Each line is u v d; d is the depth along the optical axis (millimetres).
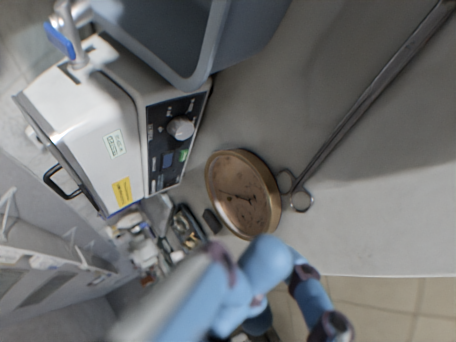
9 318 1787
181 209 335
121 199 232
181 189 272
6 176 265
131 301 7740
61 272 1498
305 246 94
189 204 291
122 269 3393
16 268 887
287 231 108
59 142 74
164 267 1185
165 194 346
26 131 151
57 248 773
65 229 825
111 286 5616
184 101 51
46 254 635
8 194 339
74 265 1551
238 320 68
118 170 152
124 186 195
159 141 109
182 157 147
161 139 106
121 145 105
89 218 829
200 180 193
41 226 660
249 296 57
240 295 54
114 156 121
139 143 109
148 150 124
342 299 404
